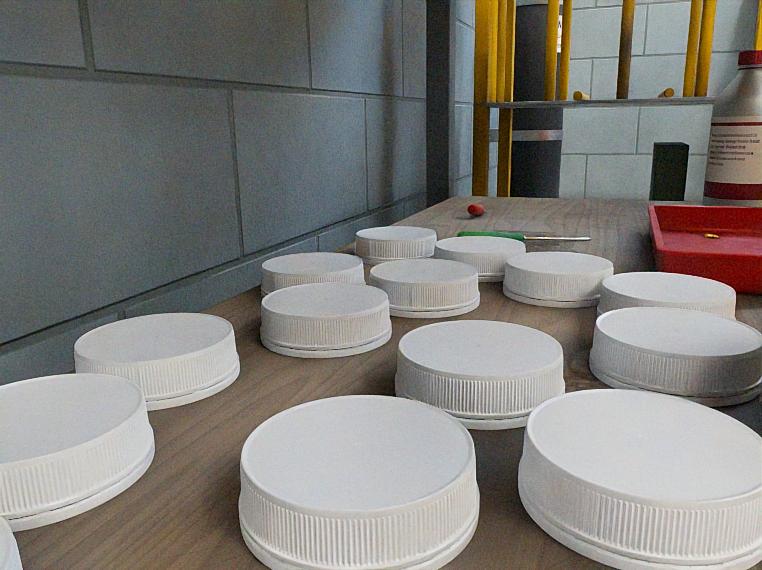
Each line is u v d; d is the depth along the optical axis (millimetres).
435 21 1141
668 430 244
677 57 2615
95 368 329
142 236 604
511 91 1672
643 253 686
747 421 306
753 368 326
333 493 207
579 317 471
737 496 200
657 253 597
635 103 1388
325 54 936
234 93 728
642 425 249
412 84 1319
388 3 1159
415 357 325
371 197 1148
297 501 203
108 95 552
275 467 223
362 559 199
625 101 1301
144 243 607
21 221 481
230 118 724
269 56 792
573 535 216
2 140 461
